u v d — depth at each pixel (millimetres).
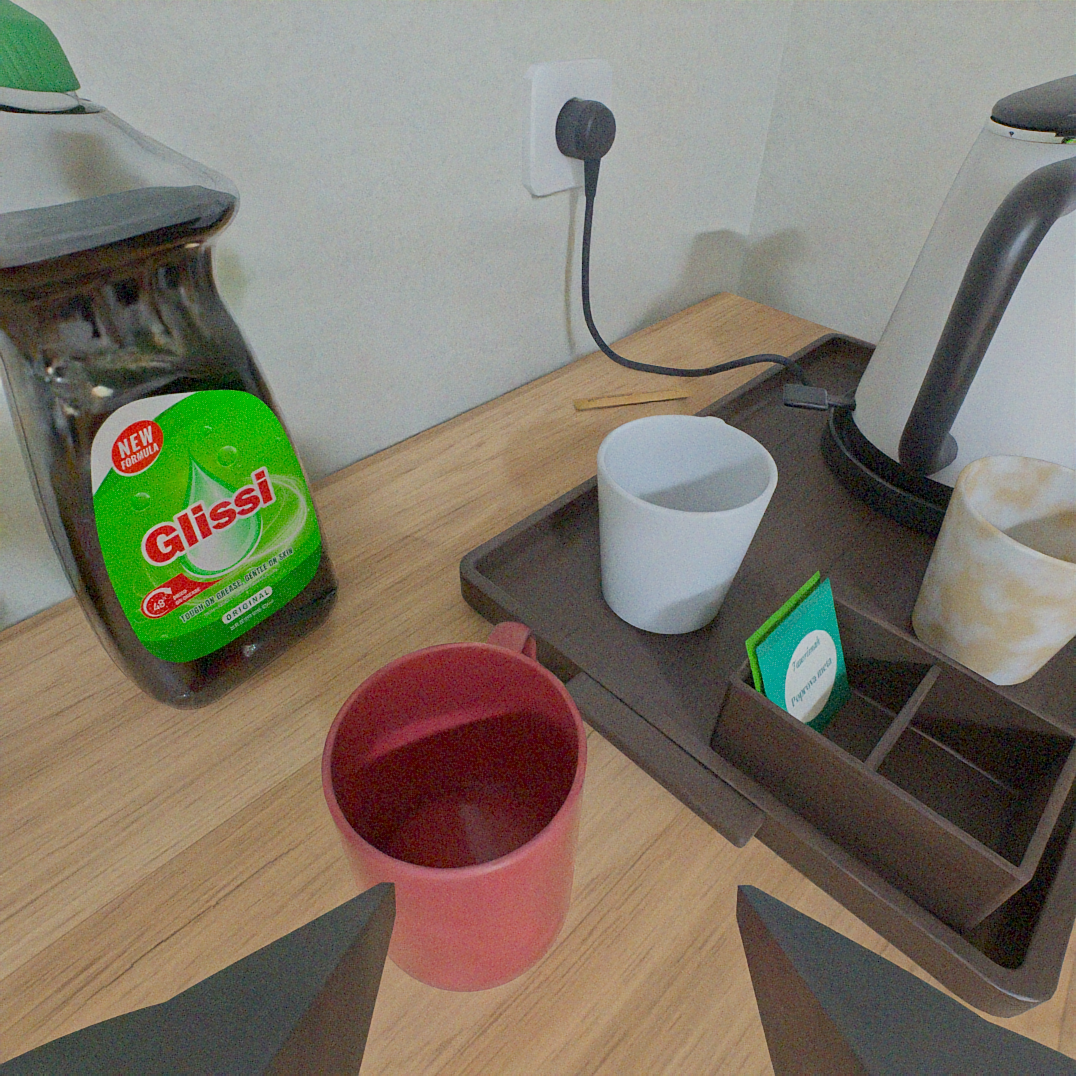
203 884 273
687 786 282
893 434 436
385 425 520
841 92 628
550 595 389
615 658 356
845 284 711
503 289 540
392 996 245
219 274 382
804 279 739
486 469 490
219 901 268
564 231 558
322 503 457
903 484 440
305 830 291
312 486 470
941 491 425
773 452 503
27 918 262
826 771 269
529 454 506
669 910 271
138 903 266
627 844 290
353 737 230
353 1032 93
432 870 184
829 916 269
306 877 277
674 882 279
